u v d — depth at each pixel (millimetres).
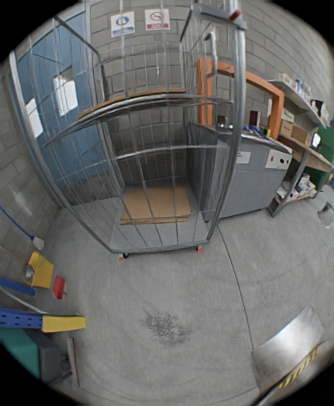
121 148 951
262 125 795
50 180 236
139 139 928
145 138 933
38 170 696
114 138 859
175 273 736
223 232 957
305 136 358
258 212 1077
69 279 571
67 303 386
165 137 958
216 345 275
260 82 304
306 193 937
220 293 587
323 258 396
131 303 549
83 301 464
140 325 423
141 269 758
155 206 891
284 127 572
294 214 972
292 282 442
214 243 891
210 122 596
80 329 252
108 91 501
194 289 637
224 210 883
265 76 366
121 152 980
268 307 386
